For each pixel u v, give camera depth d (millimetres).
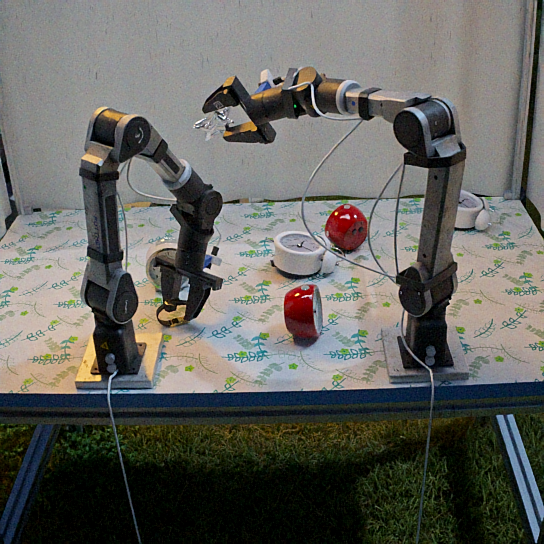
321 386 1279
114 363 1290
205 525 1910
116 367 1293
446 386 1262
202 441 2202
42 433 1964
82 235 1805
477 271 1577
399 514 1903
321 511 1960
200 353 1375
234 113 1821
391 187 1889
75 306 1531
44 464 1890
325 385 1280
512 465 1770
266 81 1389
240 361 1349
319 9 1694
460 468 2077
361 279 1572
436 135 1125
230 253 1693
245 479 2040
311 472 2048
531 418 2234
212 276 1408
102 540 1885
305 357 1351
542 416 2169
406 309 1258
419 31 1704
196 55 1745
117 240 1230
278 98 1314
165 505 1975
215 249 1485
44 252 1740
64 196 1925
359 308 1479
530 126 4406
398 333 1371
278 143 1847
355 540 1866
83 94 1784
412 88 1772
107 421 1330
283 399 1282
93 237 1224
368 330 1413
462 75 1751
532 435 2112
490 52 1727
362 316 1454
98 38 1721
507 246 1664
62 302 1546
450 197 1147
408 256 1646
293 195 1923
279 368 1327
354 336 1399
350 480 2053
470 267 1593
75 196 1919
